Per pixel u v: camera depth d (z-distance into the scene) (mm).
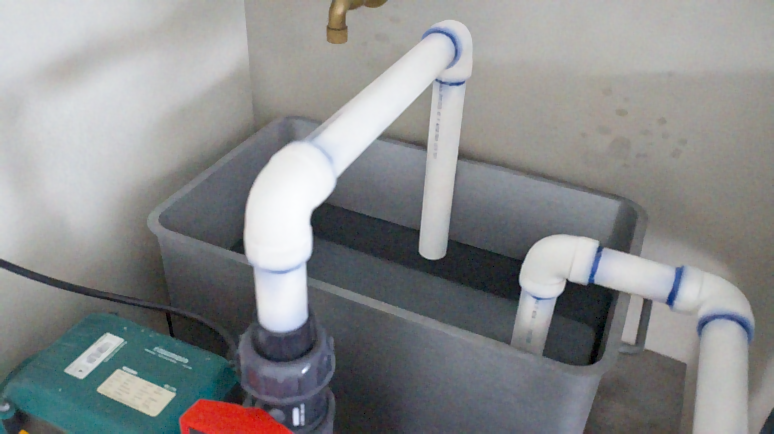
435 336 640
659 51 755
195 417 468
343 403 757
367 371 710
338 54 933
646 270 579
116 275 860
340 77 951
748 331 530
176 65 857
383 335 670
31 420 606
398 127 954
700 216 835
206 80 923
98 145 771
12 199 682
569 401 614
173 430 561
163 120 863
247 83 1017
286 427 495
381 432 756
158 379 594
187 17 852
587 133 841
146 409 567
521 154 894
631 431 853
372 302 649
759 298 858
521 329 664
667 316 929
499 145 901
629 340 977
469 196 902
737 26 710
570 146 859
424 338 648
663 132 800
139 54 792
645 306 728
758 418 953
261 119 1053
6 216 681
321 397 503
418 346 657
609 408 880
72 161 741
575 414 625
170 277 773
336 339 704
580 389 604
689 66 750
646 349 972
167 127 874
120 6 745
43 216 725
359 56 921
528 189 858
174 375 599
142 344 628
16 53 642
